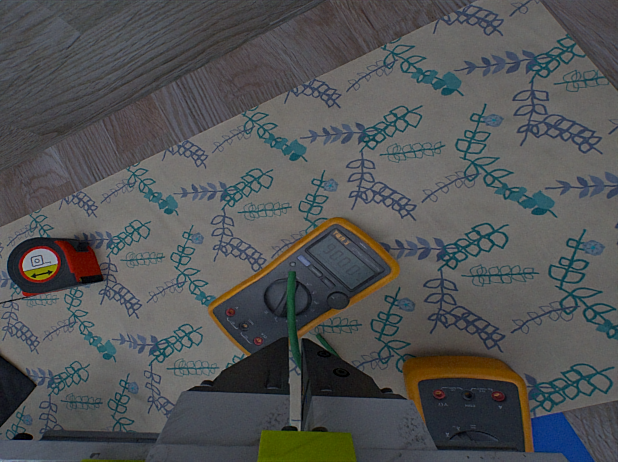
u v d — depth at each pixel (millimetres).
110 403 295
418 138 244
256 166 274
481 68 236
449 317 231
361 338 245
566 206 218
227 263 275
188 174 290
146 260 295
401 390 235
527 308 219
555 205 219
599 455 206
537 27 229
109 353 298
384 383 238
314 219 259
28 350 321
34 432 313
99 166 315
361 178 252
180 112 297
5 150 313
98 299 305
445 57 243
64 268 270
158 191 296
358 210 251
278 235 266
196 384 275
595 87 218
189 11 233
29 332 323
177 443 81
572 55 222
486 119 233
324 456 73
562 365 213
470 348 226
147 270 294
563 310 214
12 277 272
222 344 272
